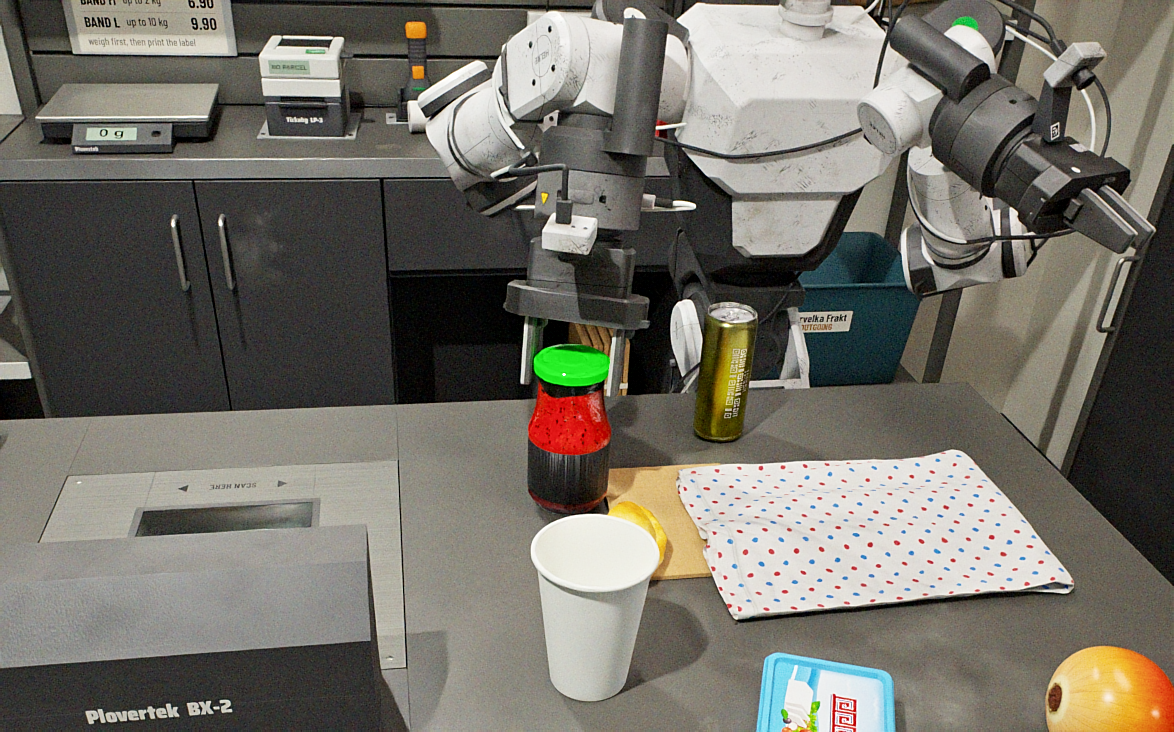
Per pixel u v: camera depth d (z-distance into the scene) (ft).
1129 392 7.588
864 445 3.673
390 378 7.352
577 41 2.615
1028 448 3.703
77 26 6.962
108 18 6.965
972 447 3.693
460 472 3.420
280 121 6.727
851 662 2.734
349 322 7.075
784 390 3.995
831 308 7.812
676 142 4.137
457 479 3.384
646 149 2.677
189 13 7.024
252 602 2.181
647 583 2.424
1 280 7.885
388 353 7.245
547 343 8.822
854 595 2.912
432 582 2.939
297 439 3.549
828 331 7.929
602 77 2.676
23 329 6.848
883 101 3.279
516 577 2.973
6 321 7.451
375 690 2.284
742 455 3.583
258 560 2.213
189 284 6.732
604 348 7.736
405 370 8.752
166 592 2.159
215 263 6.711
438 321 8.556
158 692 2.190
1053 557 3.050
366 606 2.213
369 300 7.012
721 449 3.610
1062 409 9.135
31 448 3.433
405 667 2.651
